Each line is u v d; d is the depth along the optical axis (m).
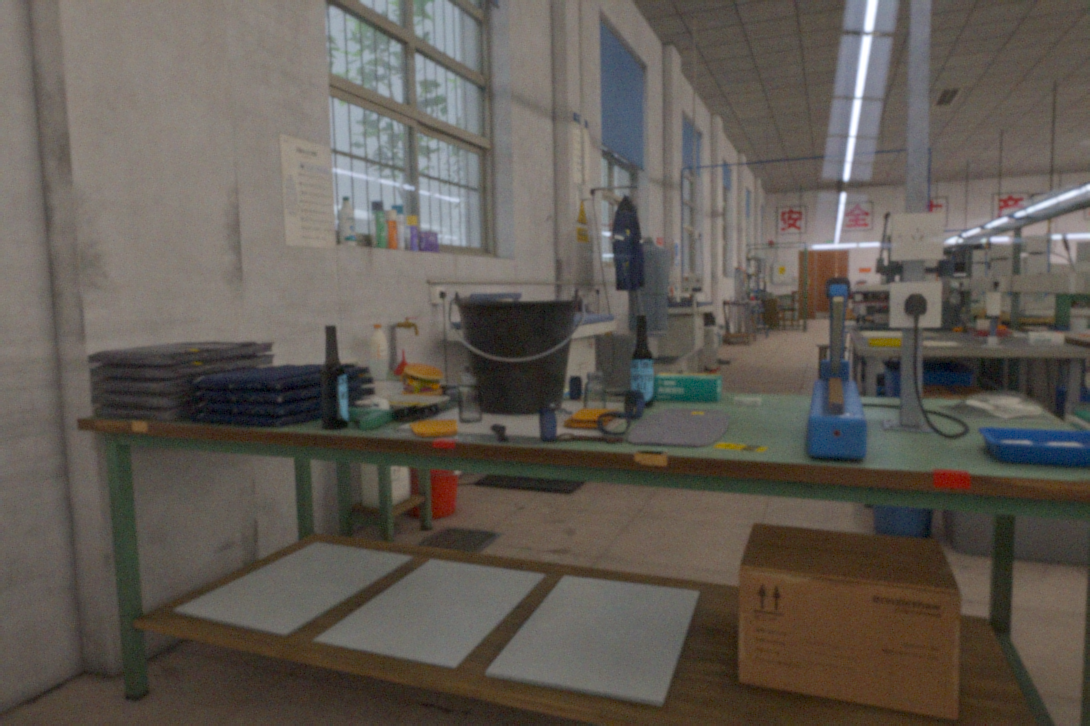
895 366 4.546
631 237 5.606
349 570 2.140
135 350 1.808
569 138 5.389
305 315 2.876
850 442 1.161
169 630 1.812
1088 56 9.686
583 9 5.653
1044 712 1.405
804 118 12.886
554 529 3.166
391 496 2.910
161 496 2.125
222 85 2.318
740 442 1.347
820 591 1.421
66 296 1.917
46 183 1.905
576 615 1.804
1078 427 1.550
